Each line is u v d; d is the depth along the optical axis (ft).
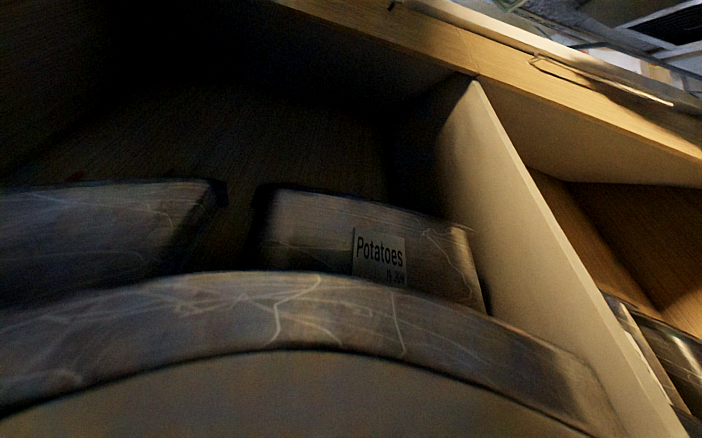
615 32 8.660
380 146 1.891
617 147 1.777
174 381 0.468
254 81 1.758
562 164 2.200
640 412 0.673
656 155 1.749
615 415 0.693
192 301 0.506
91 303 0.487
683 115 2.008
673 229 2.038
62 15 1.074
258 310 0.522
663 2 6.217
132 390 0.459
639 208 2.157
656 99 1.749
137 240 0.608
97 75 1.331
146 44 1.512
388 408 0.529
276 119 1.718
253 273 0.544
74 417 0.444
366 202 0.790
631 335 1.015
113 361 0.466
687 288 1.984
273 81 1.734
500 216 0.954
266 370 0.496
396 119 1.990
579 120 1.606
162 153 1.395
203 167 1.399
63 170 1.288
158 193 0.655
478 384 0.604
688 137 1.710
